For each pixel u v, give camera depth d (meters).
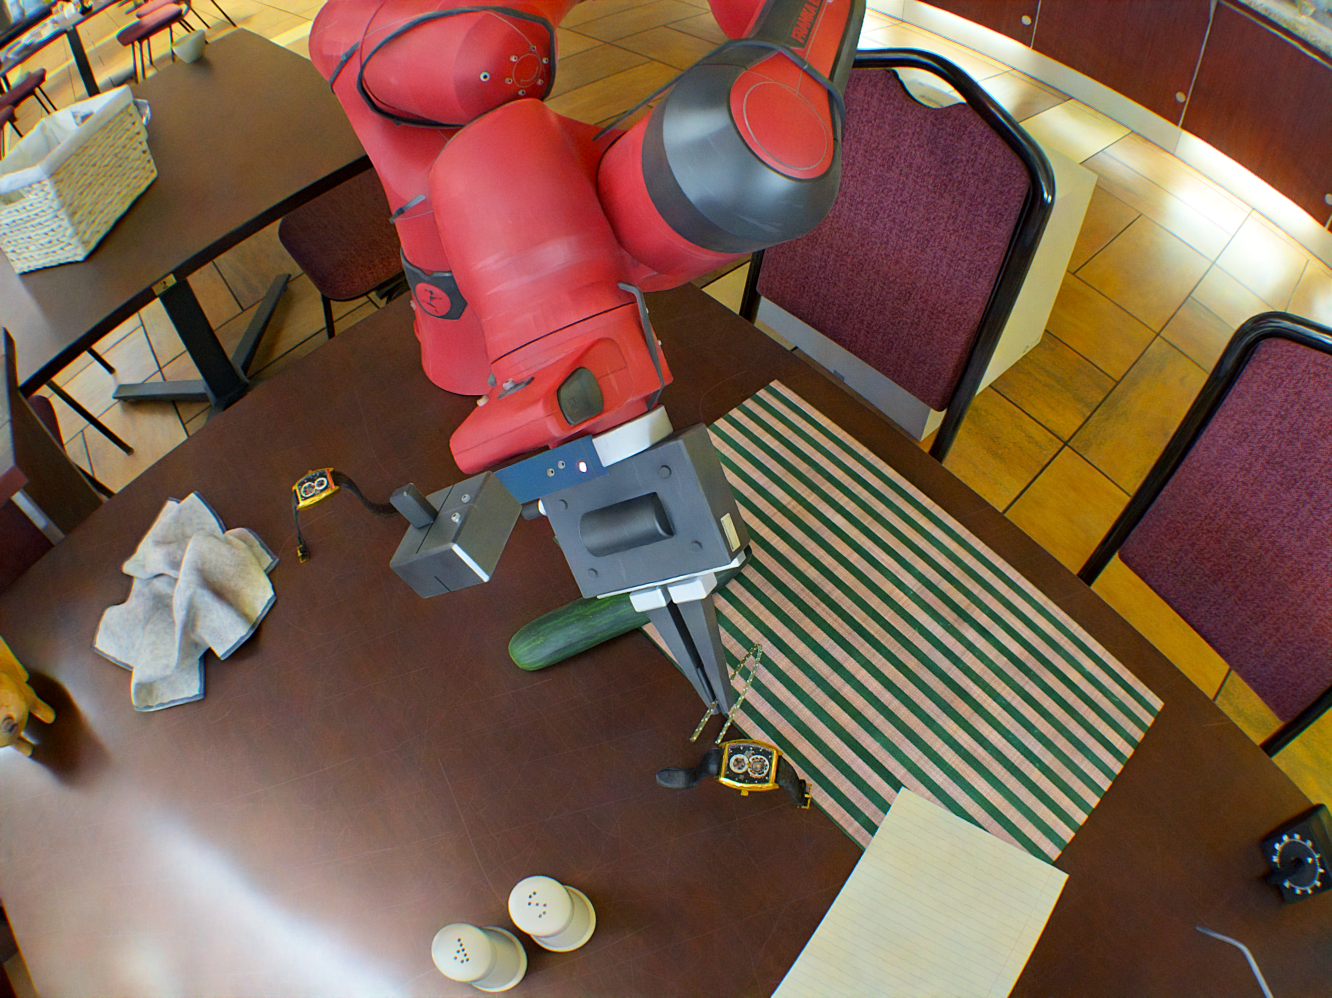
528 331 0.381
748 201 0.342
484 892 0.496
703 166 0.334
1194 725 0.534
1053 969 0.443
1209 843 0.478
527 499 0.346
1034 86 2.745
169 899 0.476
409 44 0.439
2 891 0.454
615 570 0.445
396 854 0.509
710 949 0.473
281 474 0.702
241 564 0.609
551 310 0.378
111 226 1.018
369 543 0.656
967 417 1.695
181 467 0.714
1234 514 0.728
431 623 0.612
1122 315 1.902
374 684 0.583
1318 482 0.625
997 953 0.455
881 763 0.539
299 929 0.473
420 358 0.778
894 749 0.544
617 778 0.542
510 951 0.442
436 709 0.572
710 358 0.761
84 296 0.918
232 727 0.561
